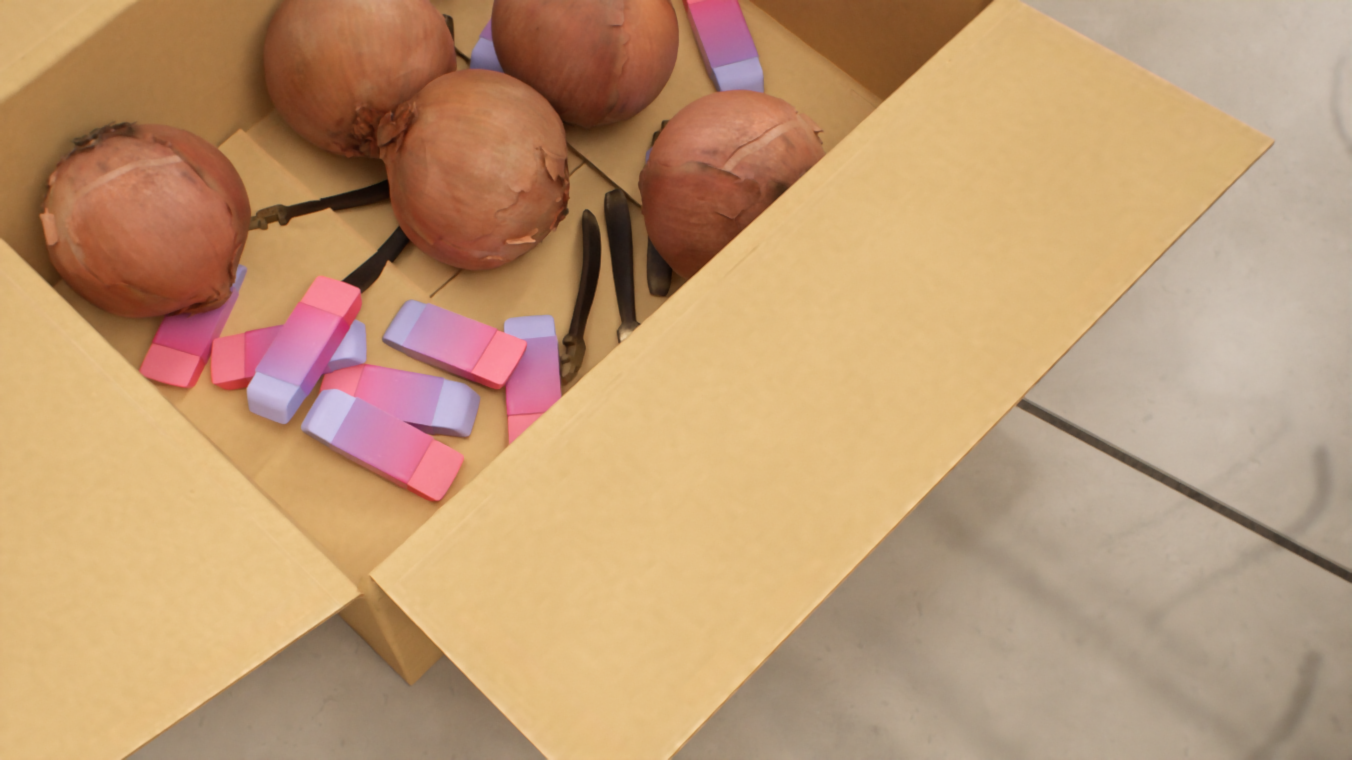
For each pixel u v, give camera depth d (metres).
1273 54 0.681
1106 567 0.594
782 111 0.578
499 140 0.579
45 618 0.465
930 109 0.542
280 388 0.594
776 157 0.568
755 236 0.526
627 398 0.502
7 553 0.474
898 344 0.496
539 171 0.588
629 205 0.652
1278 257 0.644
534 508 0.488
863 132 0.542
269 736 0.573
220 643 0.471
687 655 0.455
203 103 0.634
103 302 0.582
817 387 0.493
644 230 0.647
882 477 0.473
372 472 0.604
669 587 0.467
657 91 0.630
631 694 0.452
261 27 0.630
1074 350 0.629
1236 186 0.657
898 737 0.571
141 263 0.566
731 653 0.453
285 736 0.573
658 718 0.447
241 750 0.571
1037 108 0.535
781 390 0.494
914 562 0.596
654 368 0.506
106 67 0.581
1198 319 0.634
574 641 0.464
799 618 0.454
